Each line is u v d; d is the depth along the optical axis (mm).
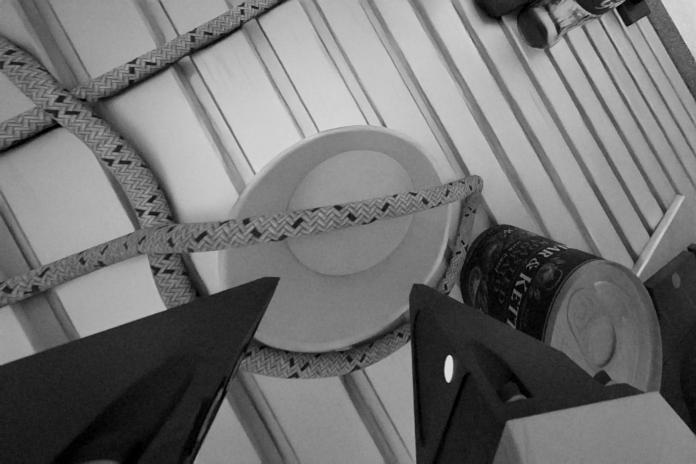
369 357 143
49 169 118
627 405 53
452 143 206
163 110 139
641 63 362
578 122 273
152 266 118
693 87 471
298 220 92
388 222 167
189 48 145
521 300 120
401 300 117
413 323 85
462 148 208
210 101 157
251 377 136
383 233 165
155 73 142
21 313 107
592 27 326
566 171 249
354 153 169
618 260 249
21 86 110
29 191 114
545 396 52
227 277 93
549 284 115
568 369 63
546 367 62
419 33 218
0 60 110
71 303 112
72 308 112
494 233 183
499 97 237
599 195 266
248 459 122
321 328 107
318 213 95
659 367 117
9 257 111
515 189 233
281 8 177
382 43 202
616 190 271
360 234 159
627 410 52
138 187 122
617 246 252
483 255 167
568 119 267
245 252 106
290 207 148
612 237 253
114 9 141
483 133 233
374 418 153
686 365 222
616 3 194
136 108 135
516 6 251
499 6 240
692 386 211
